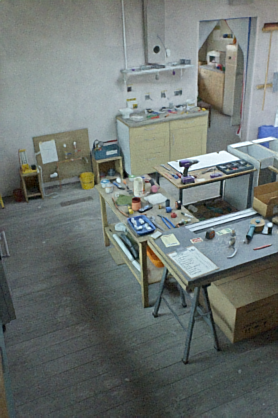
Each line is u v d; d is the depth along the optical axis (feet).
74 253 13.661
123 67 17.275
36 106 16.514
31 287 12.145
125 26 16.559
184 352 9.367
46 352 9.887
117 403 8.572
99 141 17.579
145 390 8.824
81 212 16.242
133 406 8.492
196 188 17.767
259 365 9.282
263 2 18.610
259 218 10.185
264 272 10.420
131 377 9.138
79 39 16.055
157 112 18.154
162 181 18.578
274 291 9.751
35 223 15.604
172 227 10.445
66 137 17.543
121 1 16.071
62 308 11.263
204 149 18.935
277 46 19.964
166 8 16.919
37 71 15.940
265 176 13.455
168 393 8.732
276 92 21.182
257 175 13.135
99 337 10.250
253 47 19.587
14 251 13.921
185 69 18.044
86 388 8.931
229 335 9.944
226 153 14.107
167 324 10.550
